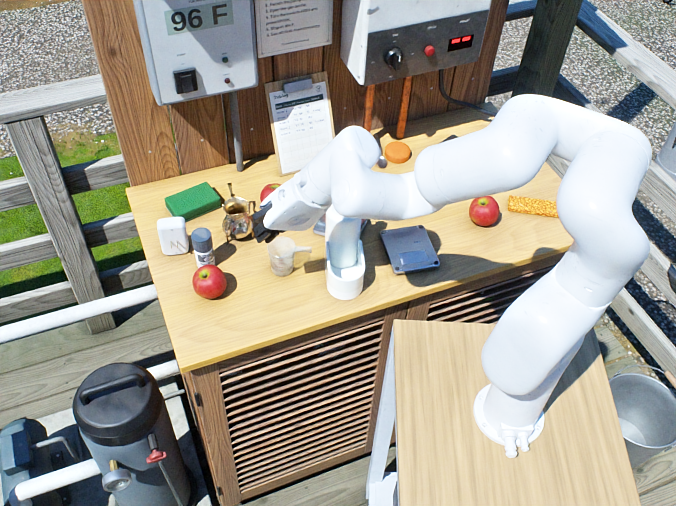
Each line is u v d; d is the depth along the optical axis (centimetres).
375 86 170.4
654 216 284.3
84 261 210.7
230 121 160.8
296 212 115.3
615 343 241.3
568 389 128.7
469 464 118.3
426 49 150.1
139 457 156.5
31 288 249.9
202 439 180.5
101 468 162.3
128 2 131.3
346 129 105.4
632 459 202.3
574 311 89.0
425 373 130.0
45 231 268.6
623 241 77.5
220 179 165.8
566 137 87.7
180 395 218.6
